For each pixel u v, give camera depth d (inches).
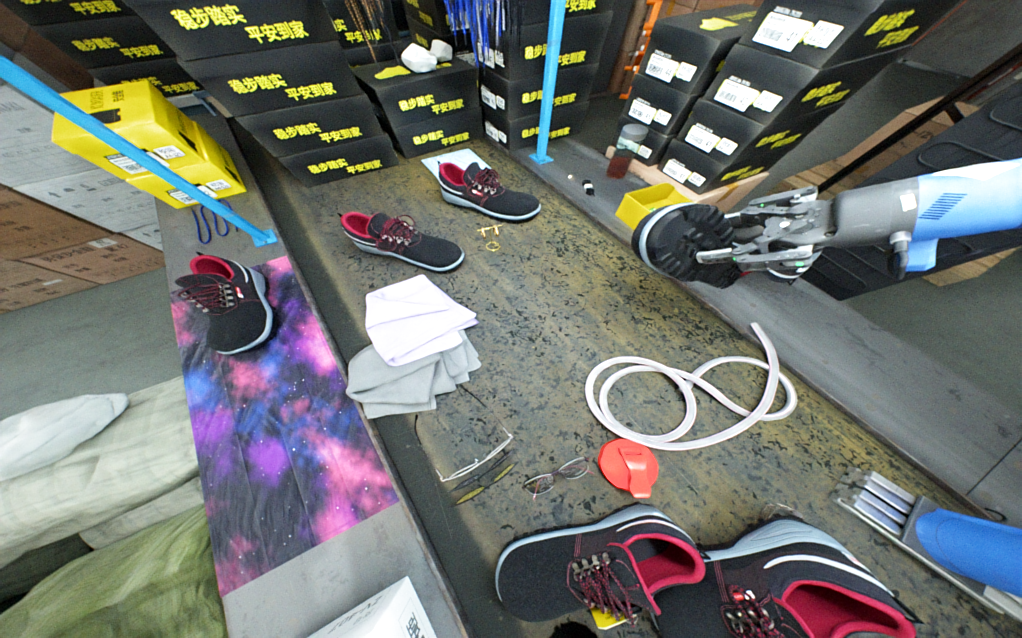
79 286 58.98
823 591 13.11
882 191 9.68
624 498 18.45
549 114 32.07
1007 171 8.03
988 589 15.18
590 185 34.26
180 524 25.07
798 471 19.29
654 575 14.79
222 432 20.37
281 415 20.98
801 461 19.60
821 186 56.73
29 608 20.28
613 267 28.47
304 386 22.10
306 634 15.23
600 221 31.28
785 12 20.26
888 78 116.42
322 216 32.13
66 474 26.04
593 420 20.93
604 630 15.36
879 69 24.74
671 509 18.16
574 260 28.92
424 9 36.76
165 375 50.70
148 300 58.91
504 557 15.87
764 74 23.02
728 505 18.28
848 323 25.26
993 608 15.54
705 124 28.76
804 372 22.90
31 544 26.70
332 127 30.07
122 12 34.88
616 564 13.56
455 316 24.65
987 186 8.17
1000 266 64.70
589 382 21.86
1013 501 18.46
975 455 19.84
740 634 12.12
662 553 16.16
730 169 30.54
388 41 35.80
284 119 27.67
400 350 21.21
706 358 23.49
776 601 11.86
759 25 21.78
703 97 27.47
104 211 49.32
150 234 56.21
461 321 23.95
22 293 55.35
